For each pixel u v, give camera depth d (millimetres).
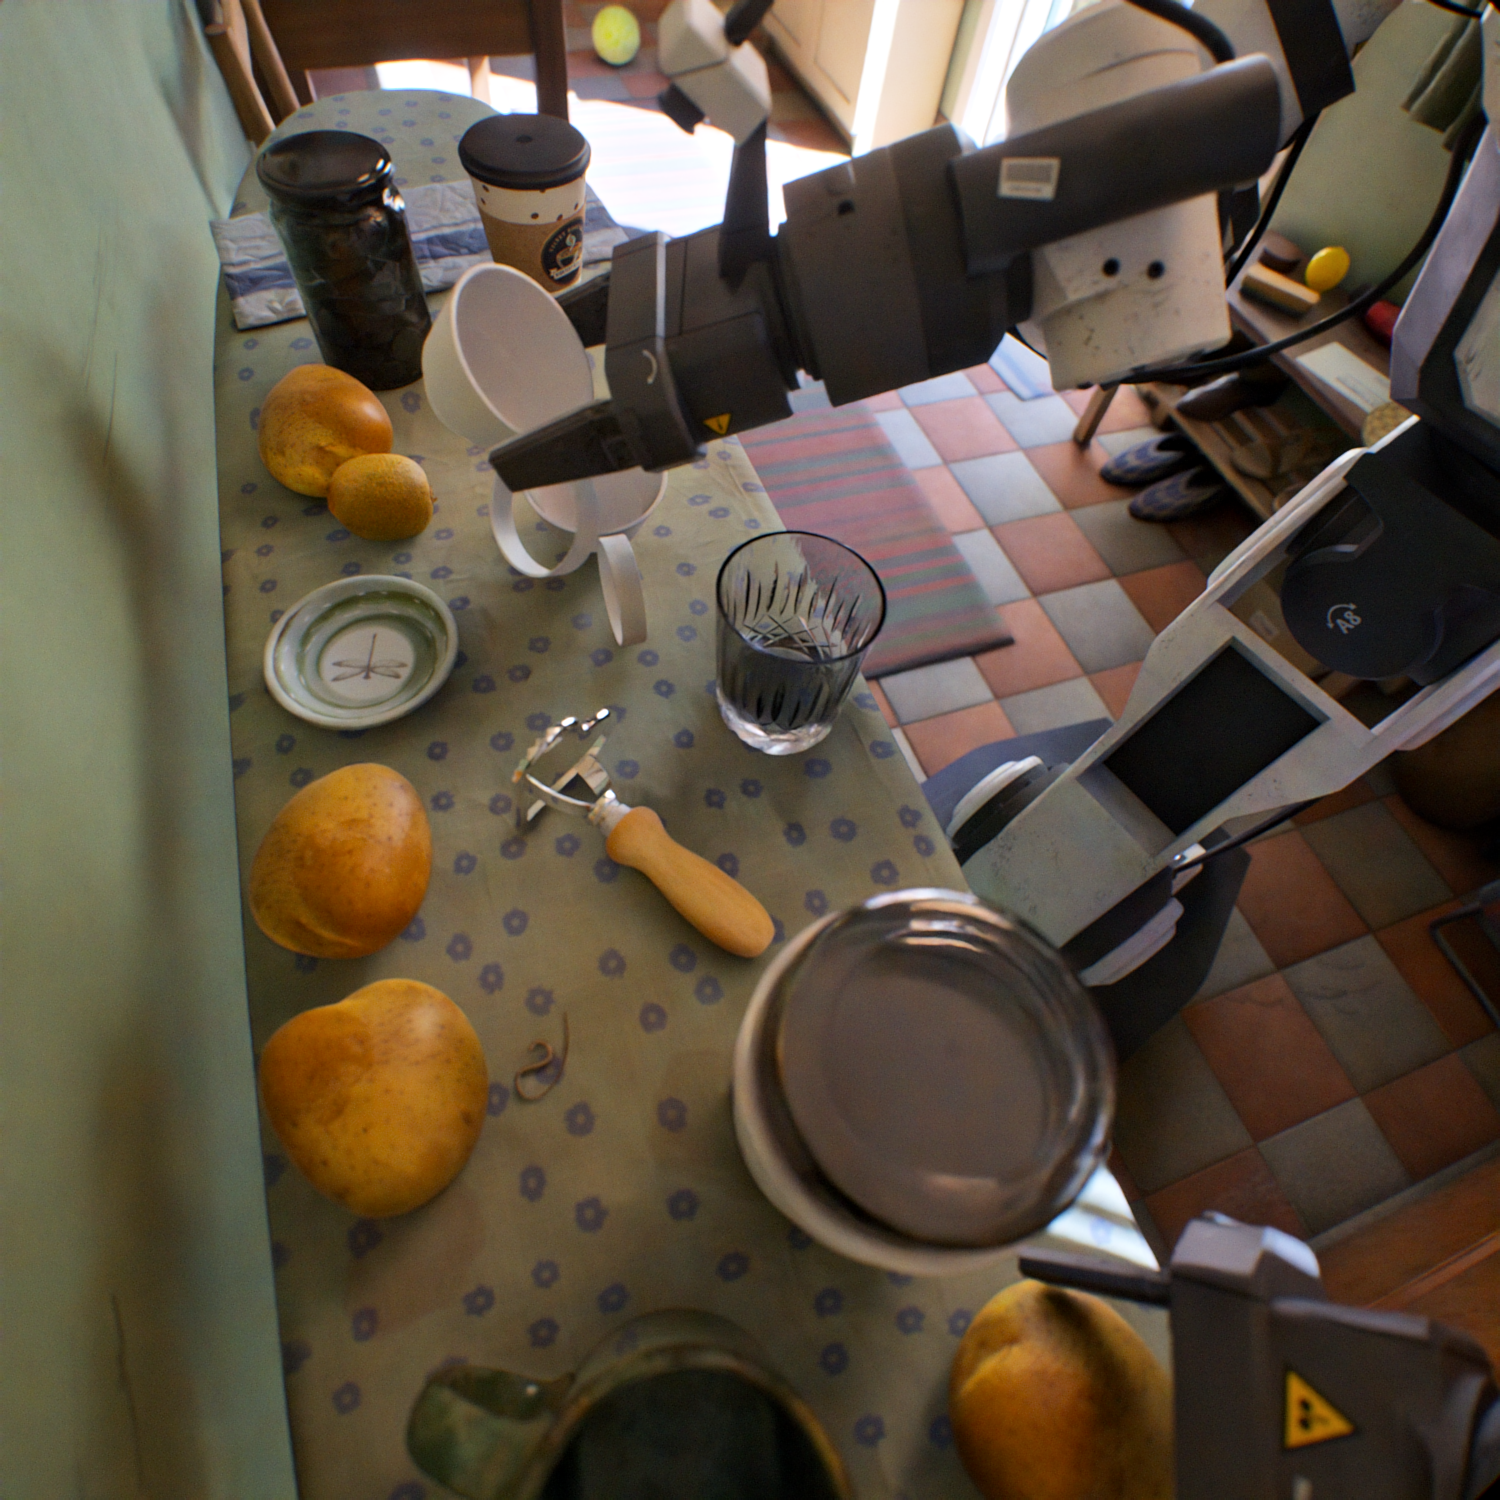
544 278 565
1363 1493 185
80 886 323
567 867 395
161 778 420
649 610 476
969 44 2300
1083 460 1904
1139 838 646
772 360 322
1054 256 295
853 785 429
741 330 311
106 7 658
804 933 262
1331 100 427
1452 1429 178
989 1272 323
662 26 266
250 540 483
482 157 503
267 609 459
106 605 408
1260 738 613
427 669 432
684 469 536
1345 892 1396
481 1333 301
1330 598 561
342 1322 301
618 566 416
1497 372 386
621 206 2293
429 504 474
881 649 1574
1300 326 1447
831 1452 205
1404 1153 1189
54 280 441
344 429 457
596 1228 321
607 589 469
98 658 386
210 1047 395
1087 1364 264
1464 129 347
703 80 259
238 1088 412
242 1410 333
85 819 339
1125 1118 1188
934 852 417
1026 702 1546
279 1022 353
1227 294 1481
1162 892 681
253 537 485
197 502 592
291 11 1171
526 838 401
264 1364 362
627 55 2700
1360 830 1460
